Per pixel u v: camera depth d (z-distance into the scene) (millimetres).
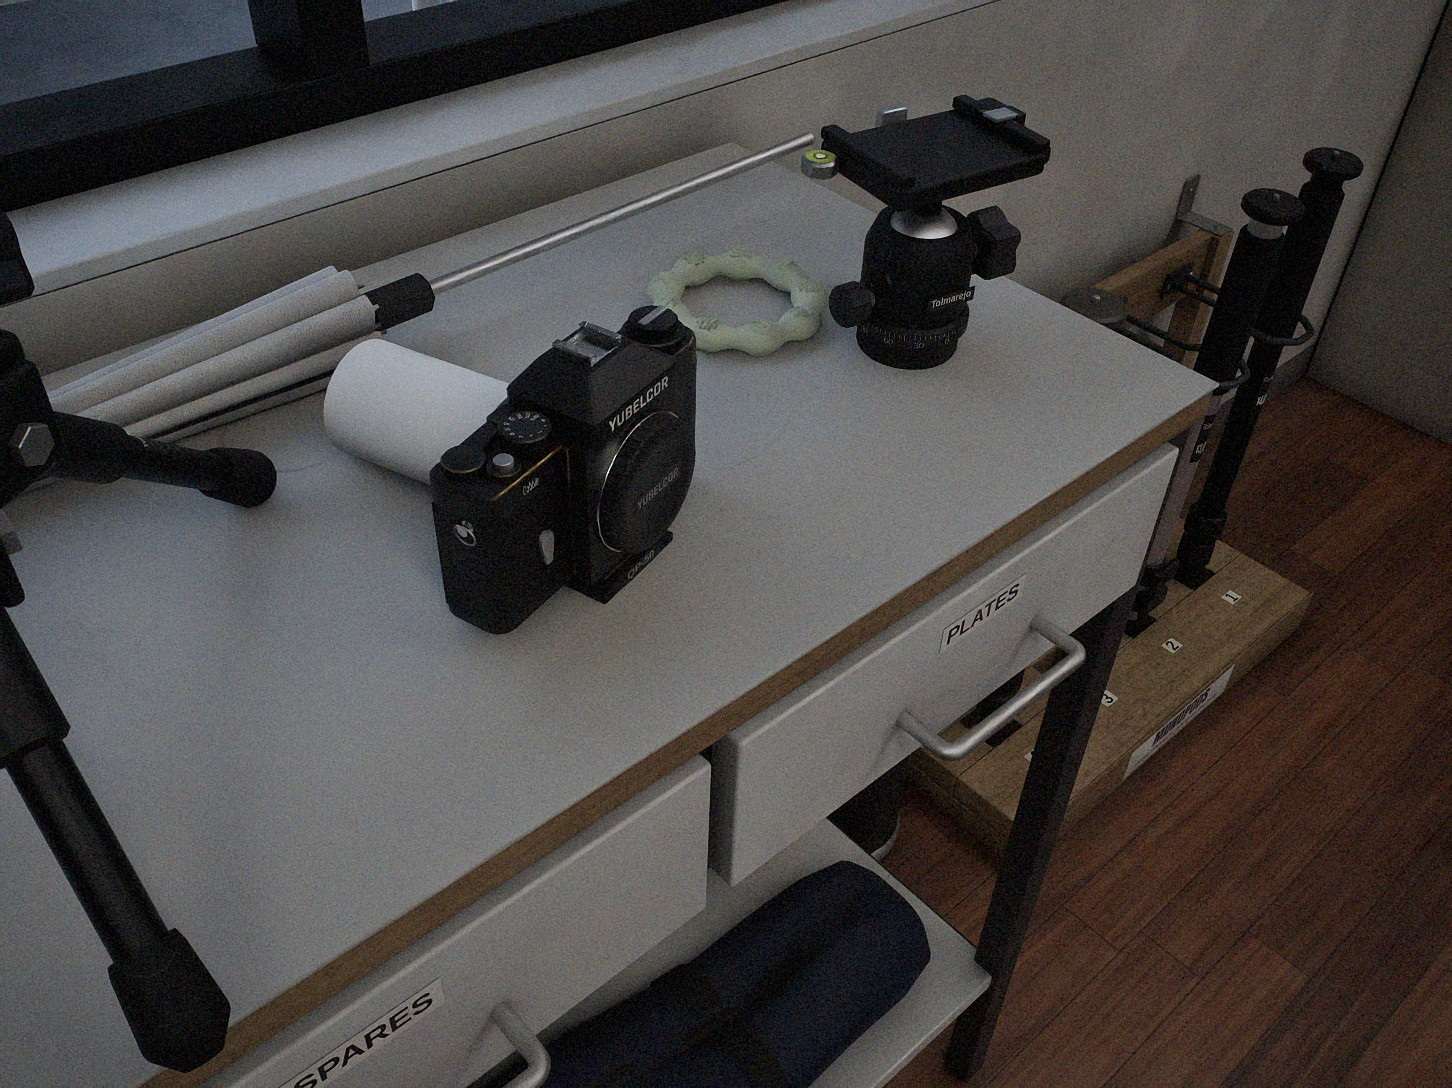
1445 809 1376
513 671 498
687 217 792
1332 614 1603
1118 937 1242
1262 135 1486
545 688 492
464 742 470
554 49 860
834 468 604
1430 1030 1180
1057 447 623
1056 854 1313
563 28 856
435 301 706
